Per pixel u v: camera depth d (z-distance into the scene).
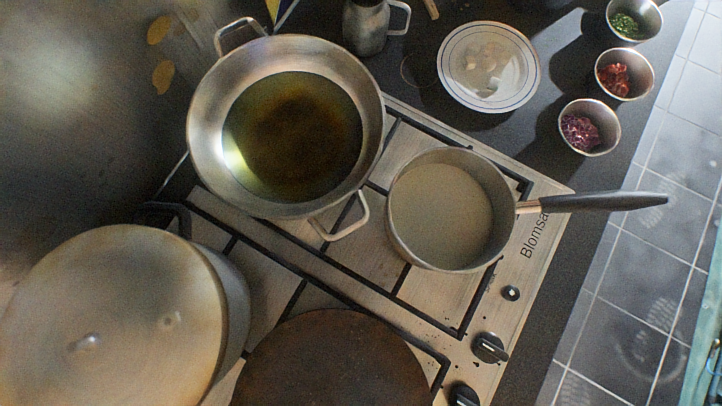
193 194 0.513
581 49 0.581
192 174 0.528
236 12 0.473
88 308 0.289
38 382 0.278
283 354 0.418
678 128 1.526
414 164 0.423
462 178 0.443
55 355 0.280
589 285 1.366
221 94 0.454
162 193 0.521
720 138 1.515
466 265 0.411
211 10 0.430
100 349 0.280
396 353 0.418
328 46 0.444
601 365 1.297
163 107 0.439
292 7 0.595
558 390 1.278
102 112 0.363
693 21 1.658
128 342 0.283
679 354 1.306
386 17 0.512
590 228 0.509
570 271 0.494
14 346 0.287
